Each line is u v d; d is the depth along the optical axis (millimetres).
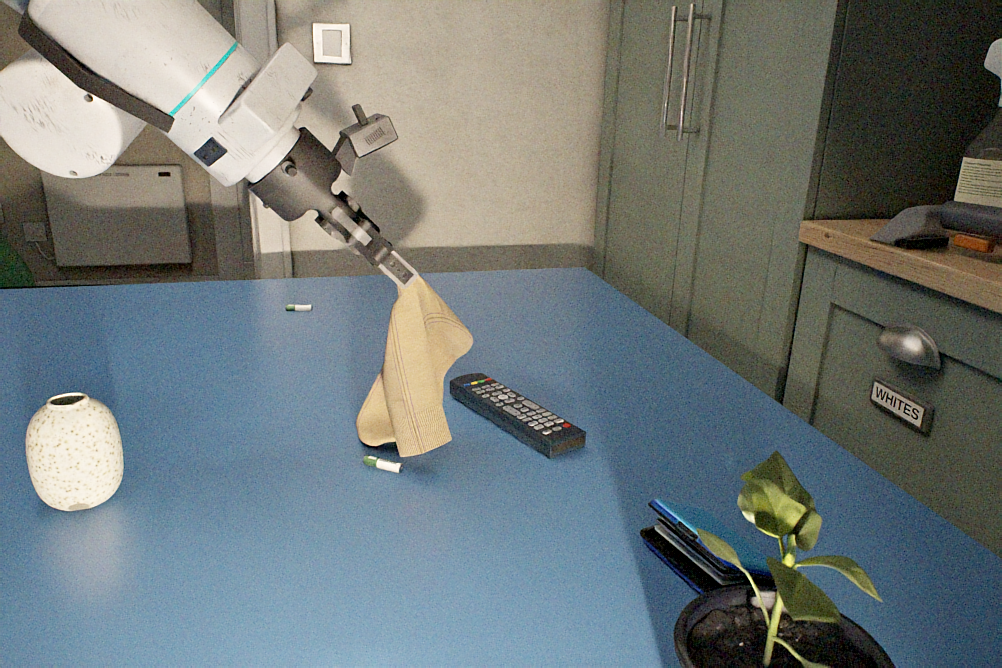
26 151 621
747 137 1295
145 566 621
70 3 545
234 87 603
